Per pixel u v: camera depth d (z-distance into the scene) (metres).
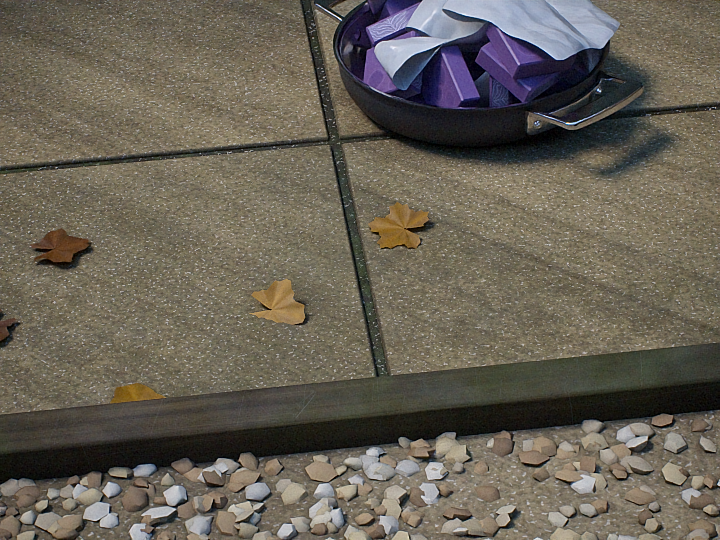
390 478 1.459
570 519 1.413
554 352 1.772
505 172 2.042
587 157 2.062
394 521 1.415
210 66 2.267
